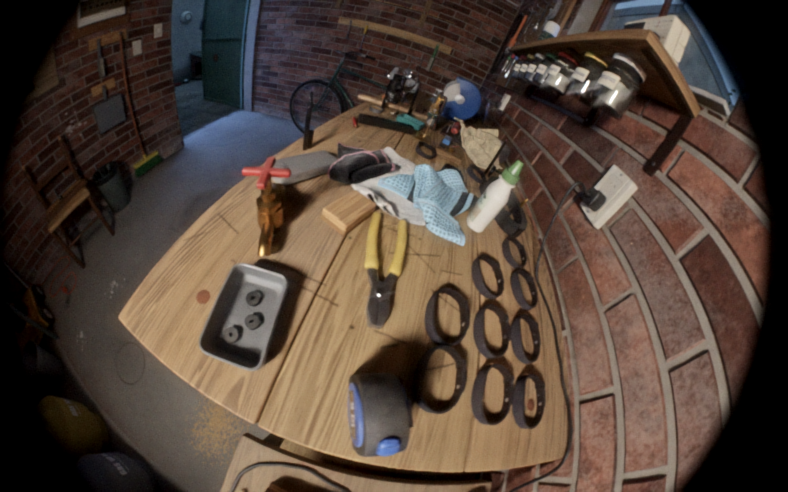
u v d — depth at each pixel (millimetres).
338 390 172
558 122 471
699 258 83
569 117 421
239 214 259
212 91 2220
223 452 496
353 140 479
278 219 245
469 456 150
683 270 108
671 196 136
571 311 296
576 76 248
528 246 424
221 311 173
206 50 1739
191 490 301
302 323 214
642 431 75
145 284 155
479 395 185
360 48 1598
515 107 800
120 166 902
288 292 218
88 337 417
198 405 580
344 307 228
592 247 293
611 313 212
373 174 366
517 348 240
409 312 246
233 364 139
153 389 512
